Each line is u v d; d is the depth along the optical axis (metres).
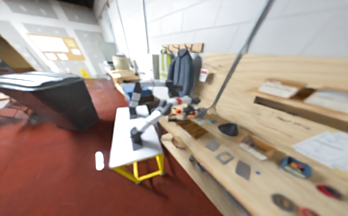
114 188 1.051
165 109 0.601
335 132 0.505
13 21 2.912
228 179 0.517
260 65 0.623
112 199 0.974
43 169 1.179
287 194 0.472
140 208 0.928
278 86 0.510
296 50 0.505
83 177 1.127
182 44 1.032
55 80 1.152
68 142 1.530
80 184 1.068
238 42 0.676
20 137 1.568
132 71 2.432
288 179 0.531
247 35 0.626
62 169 1.189
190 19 0.873
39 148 1.417
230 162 0.600
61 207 0.908
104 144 1.530
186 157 1.210
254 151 0.634
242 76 0.726
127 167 1.246
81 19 3.529
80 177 1.125
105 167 1.233
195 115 0.982
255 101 0.722
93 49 4.207
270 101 0.659
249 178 0.526
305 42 0.475
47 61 3.759
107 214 0.884
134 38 1.900
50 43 3.510
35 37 3.272
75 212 0.885
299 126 0.600
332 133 0.514
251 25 0.593
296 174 0.535
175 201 0.983
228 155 0.641
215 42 0.791
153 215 0.892
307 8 0.436
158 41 1.359
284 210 0.413
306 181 0.527
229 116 0.955
